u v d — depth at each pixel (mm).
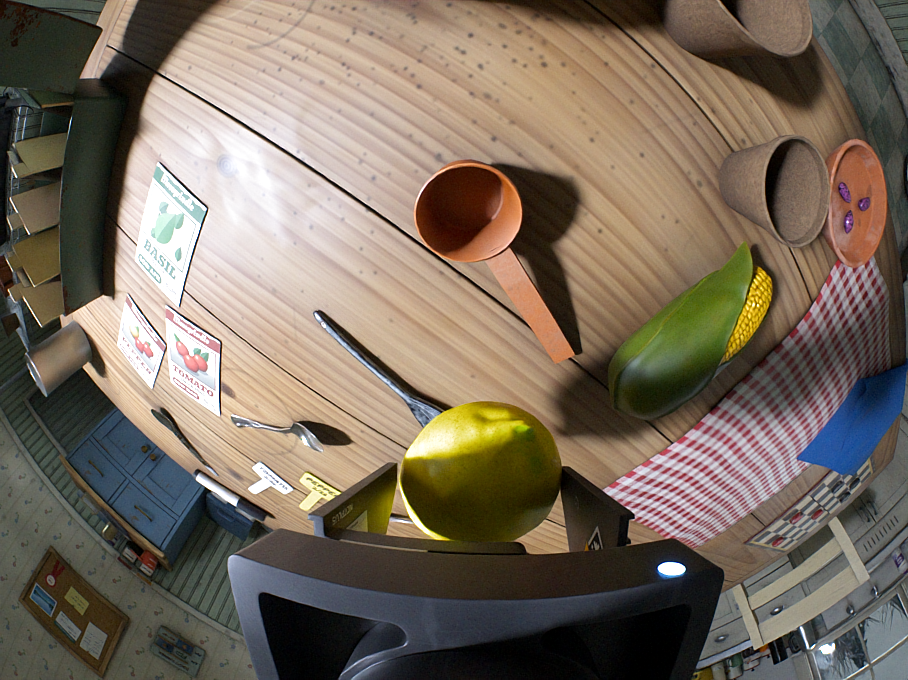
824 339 208
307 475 329
